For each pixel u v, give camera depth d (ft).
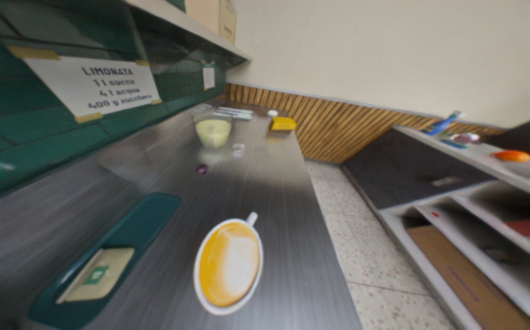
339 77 2.831
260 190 1.073
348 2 2.042
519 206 2.243
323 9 2.131
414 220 3.138
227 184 1.076
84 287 0.507
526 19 1.939
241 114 2.530
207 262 0.548
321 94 3.152
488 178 1.917
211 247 0.594
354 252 2.587
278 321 0.524
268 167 1.341
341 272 0.688
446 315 2.018
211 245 0.600
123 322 0.472
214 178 1.111
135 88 1.054
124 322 0.472
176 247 0.677
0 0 0.477
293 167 1.402
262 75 3.008
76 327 0.443
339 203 3.575
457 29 2.101
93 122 0.858
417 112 3.170
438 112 3.104
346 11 2.114
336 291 0.623
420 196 2.559
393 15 2.080
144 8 0.408
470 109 2.962
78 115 0.769
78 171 0.792
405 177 2.880
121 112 1.013
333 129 3.844
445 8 1.962
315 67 2.751
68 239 0.643
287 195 1.070
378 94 2.983
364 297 2.056
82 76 0.737
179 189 0.971
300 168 1.405
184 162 1.224
